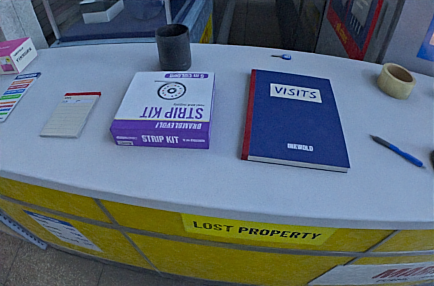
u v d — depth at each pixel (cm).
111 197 41.2
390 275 67.1
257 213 36.9
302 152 41.2
